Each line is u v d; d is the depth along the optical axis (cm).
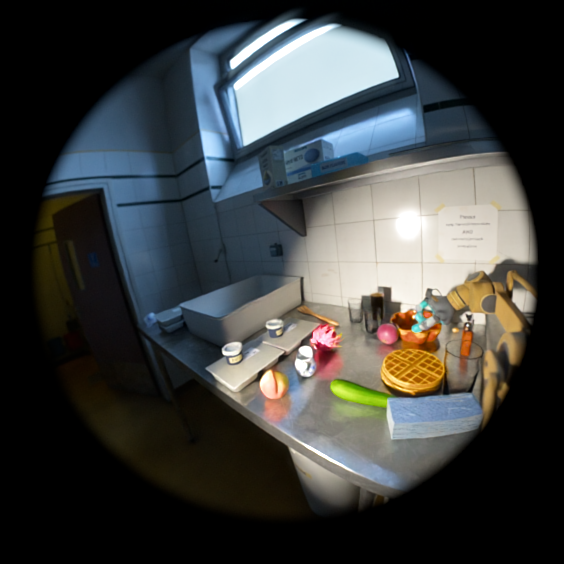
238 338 97.5
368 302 112.1
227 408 189.6
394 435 43.5
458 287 64.0
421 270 91.8
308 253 128.5
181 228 211.8
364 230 103.8
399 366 62.4
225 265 188.4
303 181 79.6
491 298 47.9
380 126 98.3
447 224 80.7
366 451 42.9
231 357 74.5
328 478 76.1
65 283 323.9
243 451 145.9
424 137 78.8
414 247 91.4
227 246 179.1
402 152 58.0
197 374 80.2
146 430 169.0
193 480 124.4
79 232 180.3
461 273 81.8
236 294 142.5
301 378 70.2
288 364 78.4
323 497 82.8
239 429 165.7
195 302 121.4
